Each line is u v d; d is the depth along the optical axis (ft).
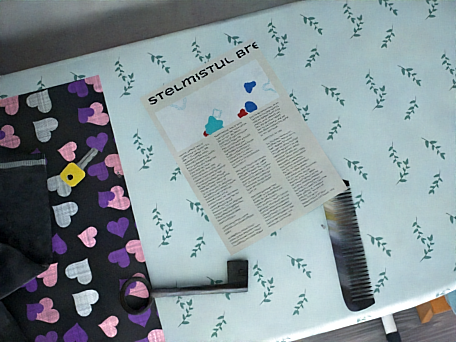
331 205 3.598
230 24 3.779
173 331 3.502
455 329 6.383
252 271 3.553
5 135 3.672
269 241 3.579
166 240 3.580
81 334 3.493
